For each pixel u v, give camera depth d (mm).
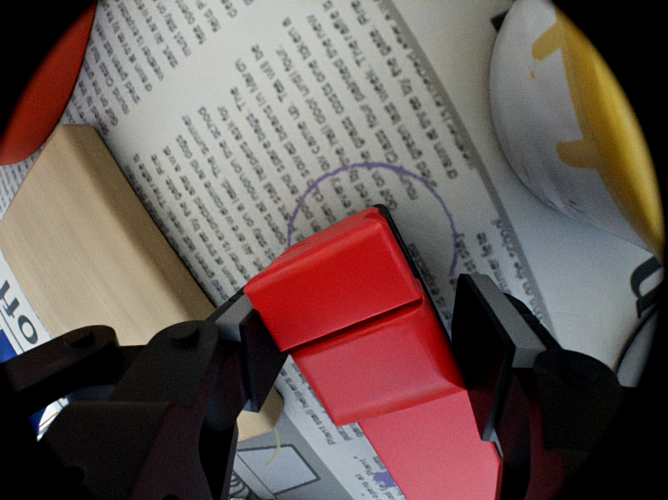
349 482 124
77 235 94
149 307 96
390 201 88
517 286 88
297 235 96
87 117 99
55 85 88
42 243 99
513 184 80
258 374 61
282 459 127
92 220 91
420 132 81
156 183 101
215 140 93
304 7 77
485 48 72
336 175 89
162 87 91
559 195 59
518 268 86
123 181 98
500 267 87
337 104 83
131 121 96
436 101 78
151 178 100
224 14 81
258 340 61
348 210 91
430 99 78
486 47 72
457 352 77
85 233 93
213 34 83
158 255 97
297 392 114
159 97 92
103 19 87
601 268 81
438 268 91
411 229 89
